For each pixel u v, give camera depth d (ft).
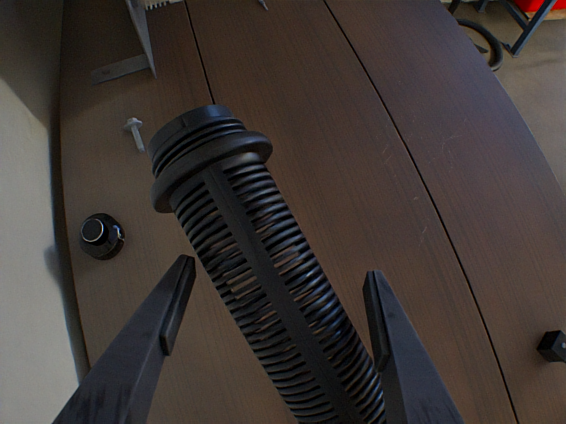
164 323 0.296
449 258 1.356
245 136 0.337
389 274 1.327
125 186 1.408
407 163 1.489
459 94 1.636
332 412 0.311
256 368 1.199
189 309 1.258
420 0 1.873
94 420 0.206
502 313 1.285
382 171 1.471
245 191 0.335
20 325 0.935
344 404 0.311
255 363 1.205
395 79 1.643
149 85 1.583
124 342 0.268
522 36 5.148
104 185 1.407
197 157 0.316
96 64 1.626
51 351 1.059
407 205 1.424
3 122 1.112
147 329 0.282
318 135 1.517
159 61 1.634
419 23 1.798
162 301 0.312
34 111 1.395
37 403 0.871
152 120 1.517
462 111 1.601
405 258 1.350
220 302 1.272
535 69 5.479
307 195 1.423
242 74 1.616
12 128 1.175
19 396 0.805
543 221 1.426
